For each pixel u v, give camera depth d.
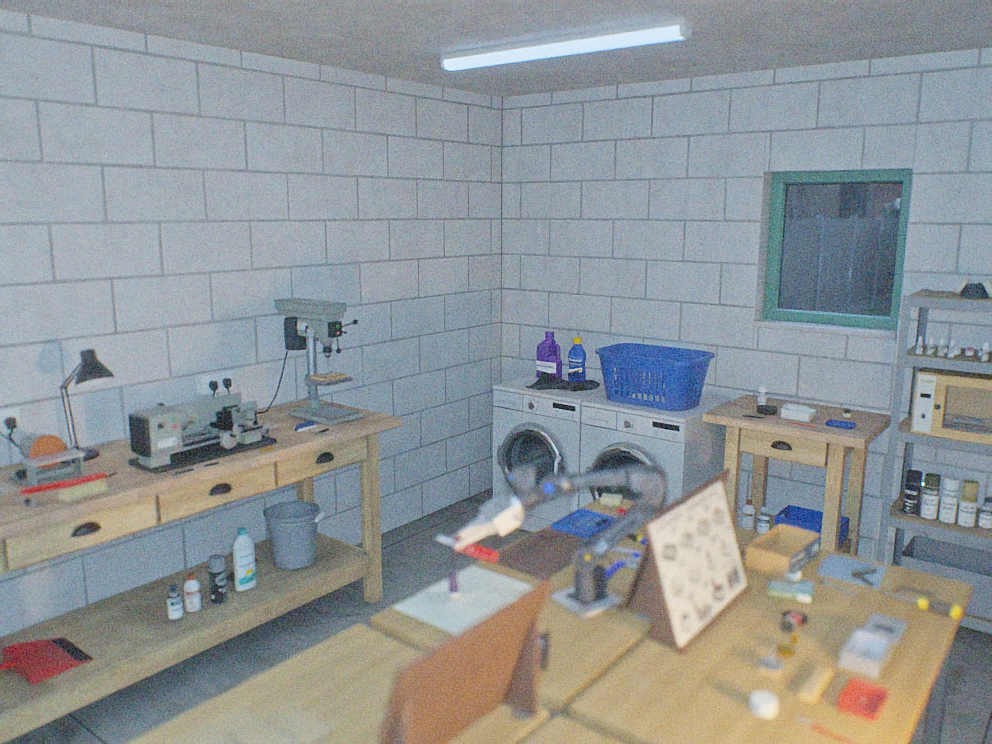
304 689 1.796
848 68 3.818
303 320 3.713
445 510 5.084
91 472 2.966
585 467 4.374
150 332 3.435
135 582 3.519
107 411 3.330
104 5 2.800
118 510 2.797
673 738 1.631
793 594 2.209
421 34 3.273
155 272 3.421
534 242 5.091
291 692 1.784
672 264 4.531
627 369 4.546
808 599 2.196
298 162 3.926
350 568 3.743
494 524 2.117
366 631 2.046
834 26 3.093
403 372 4.682
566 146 4.841
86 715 2.995
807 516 4.086
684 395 4.089
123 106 3.226
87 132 3.129
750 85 4.114
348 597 3.932
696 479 4.163
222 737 1.624
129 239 3.315
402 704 1.372
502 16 2.966
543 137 4.932
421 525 4.840
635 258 4.670
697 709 1.727
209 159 3.553
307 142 3.953
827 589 2.278
